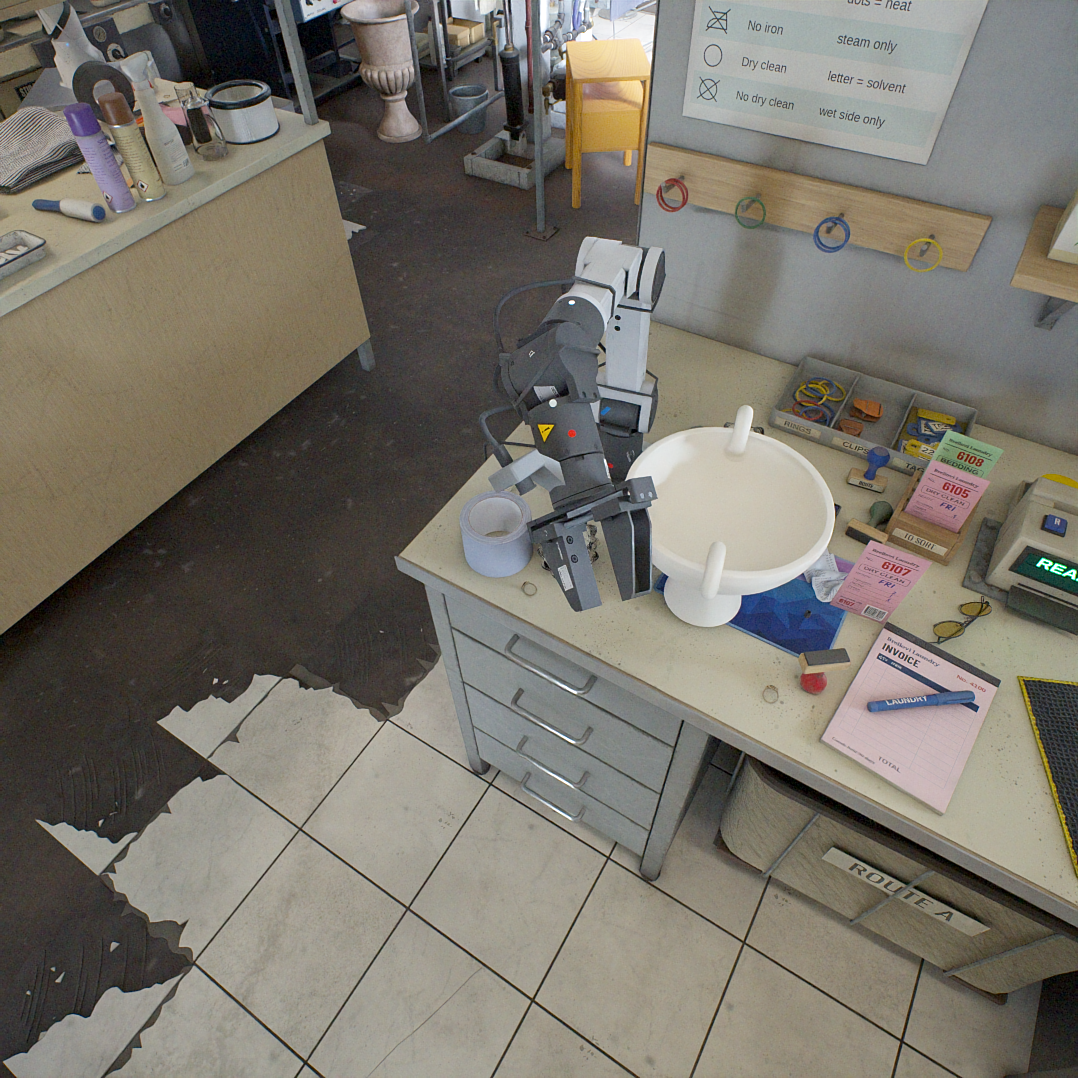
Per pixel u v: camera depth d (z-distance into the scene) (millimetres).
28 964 1583
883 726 907
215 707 1953
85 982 1557
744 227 1197
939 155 1027
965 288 1126
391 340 2977
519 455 1245
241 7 4132
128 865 1702
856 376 1300
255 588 2201
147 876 1685
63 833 1754
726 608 994
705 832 1707
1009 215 1030
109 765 1865
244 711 1943
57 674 2034
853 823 1130
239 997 1526
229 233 2063
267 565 2255
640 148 3423
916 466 1165
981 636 993
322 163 2244
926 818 843
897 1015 1470
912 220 1083
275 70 4310
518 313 3070
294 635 2096
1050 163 966
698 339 1436
